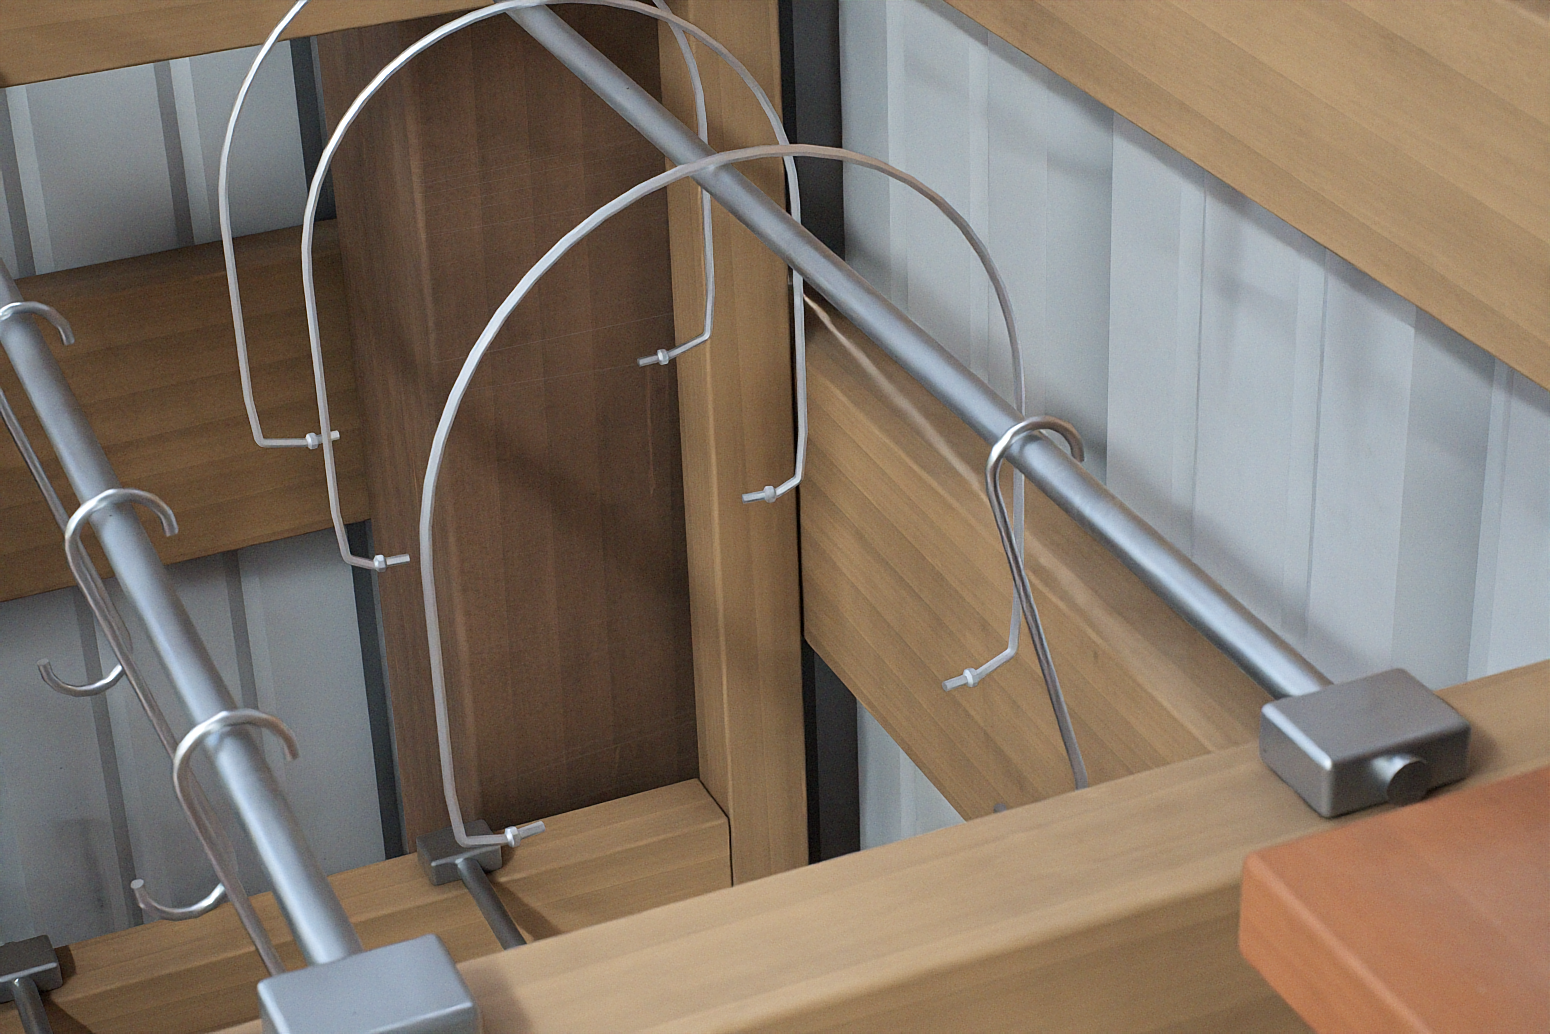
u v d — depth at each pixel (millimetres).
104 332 1331
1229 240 967
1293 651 580
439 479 1276
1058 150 1073
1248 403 979
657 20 1194
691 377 1252
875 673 1242
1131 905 527
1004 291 876
